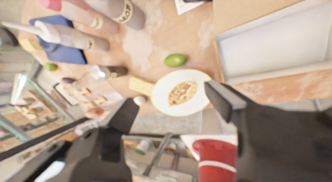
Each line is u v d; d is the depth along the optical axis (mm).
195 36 207
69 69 457
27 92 553
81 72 433
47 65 444
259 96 221
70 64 433
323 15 138
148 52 266
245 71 206
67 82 446
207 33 197
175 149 1653
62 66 466
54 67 462
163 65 269
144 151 1695
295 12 136
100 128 56
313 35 150
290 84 190
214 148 329
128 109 74
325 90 177
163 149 1414
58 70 500
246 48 186
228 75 221
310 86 181
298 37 156
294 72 142
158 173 1053
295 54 167
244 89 225
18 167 3308
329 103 794
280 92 203
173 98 228
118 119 60
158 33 231
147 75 307
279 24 156
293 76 183
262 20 133
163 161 1786
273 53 176
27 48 446
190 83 203
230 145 318
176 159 1675
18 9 1607
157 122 1799
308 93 187
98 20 209
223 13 113
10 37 2030
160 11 207
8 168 3466
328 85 172
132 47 276
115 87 399
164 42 237
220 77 199
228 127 1278
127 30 256
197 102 222
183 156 1674
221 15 115
